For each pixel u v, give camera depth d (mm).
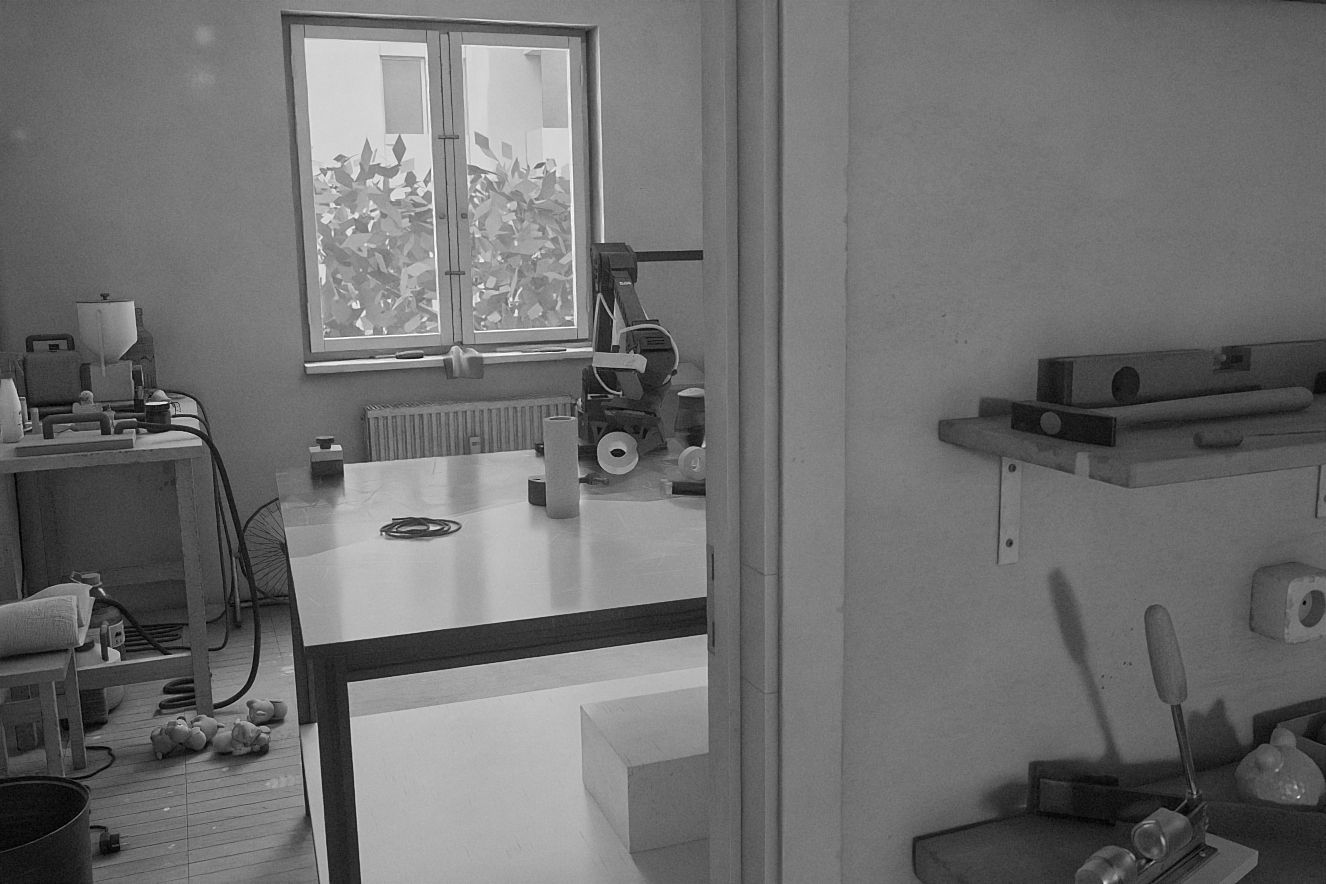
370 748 2594
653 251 4700
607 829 2222
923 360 1021
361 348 4551
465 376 4536
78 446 3080
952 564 1067
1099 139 1057
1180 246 1111
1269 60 1118
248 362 4336
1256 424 984
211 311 4261
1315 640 1268
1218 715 1228
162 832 2708
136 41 4036
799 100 927
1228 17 1092
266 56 4199
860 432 1008
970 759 1110
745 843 1075
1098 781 1103
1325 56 1145
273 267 4318
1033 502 1091
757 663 1021
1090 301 1081
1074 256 1066
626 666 3714
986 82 1002
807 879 1046
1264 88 1121
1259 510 1205
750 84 946
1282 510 1218
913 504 1040
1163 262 1106
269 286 4323
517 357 4647
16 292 4015
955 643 1082
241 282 4284
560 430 2129
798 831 1034
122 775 3004
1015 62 1010
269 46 4198
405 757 2546
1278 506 1215
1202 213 1115
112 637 3615
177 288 4206
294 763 3060
